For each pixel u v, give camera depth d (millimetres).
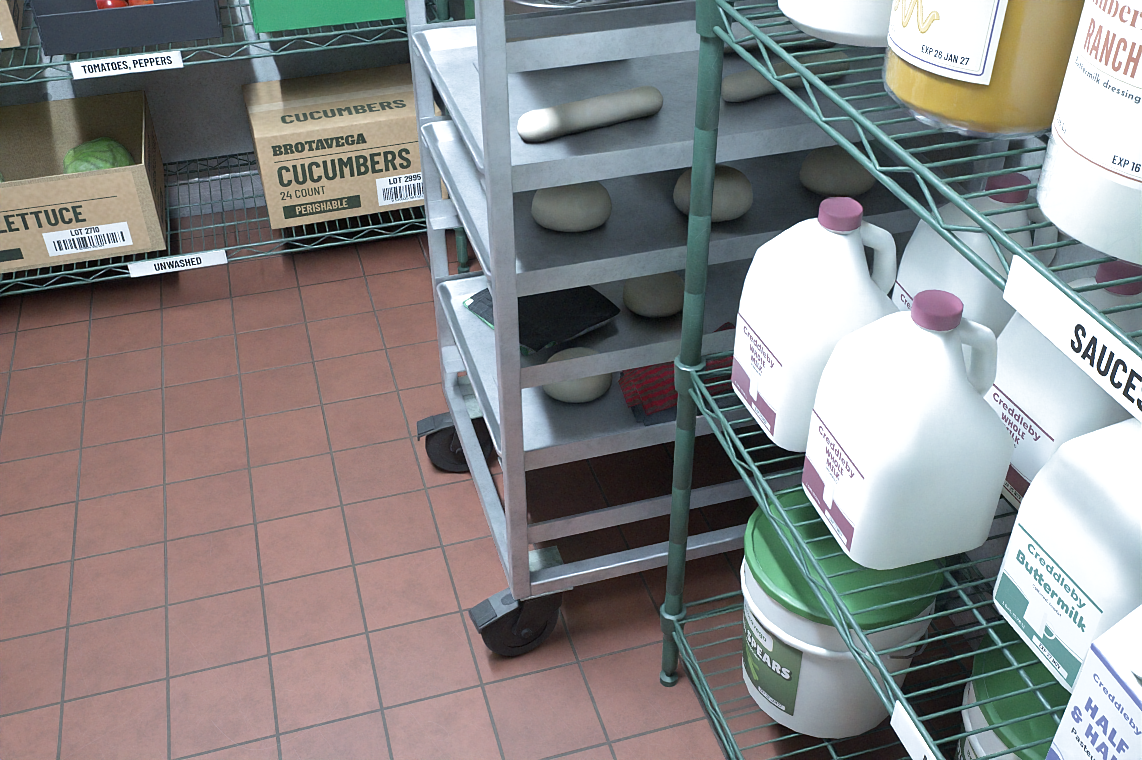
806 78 927
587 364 1456
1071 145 688
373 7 2264
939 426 981
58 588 1879
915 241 1229
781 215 1507
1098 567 886
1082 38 671
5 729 1660
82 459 2137
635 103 1400
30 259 2365
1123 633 765
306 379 2329
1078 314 652
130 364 2377
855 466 1029
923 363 973
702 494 1661
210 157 2790
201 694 1706
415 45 1574
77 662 1756
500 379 1401
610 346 1755
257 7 2200
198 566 1915
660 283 1798
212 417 2233
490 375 1699
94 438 2186
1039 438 1074
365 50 2767
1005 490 1143
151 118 2659
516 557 1589
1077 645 928
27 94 2604
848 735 1441
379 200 2539
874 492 1017
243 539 1965
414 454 2138
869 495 1023
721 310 1831
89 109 2610
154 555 1936
